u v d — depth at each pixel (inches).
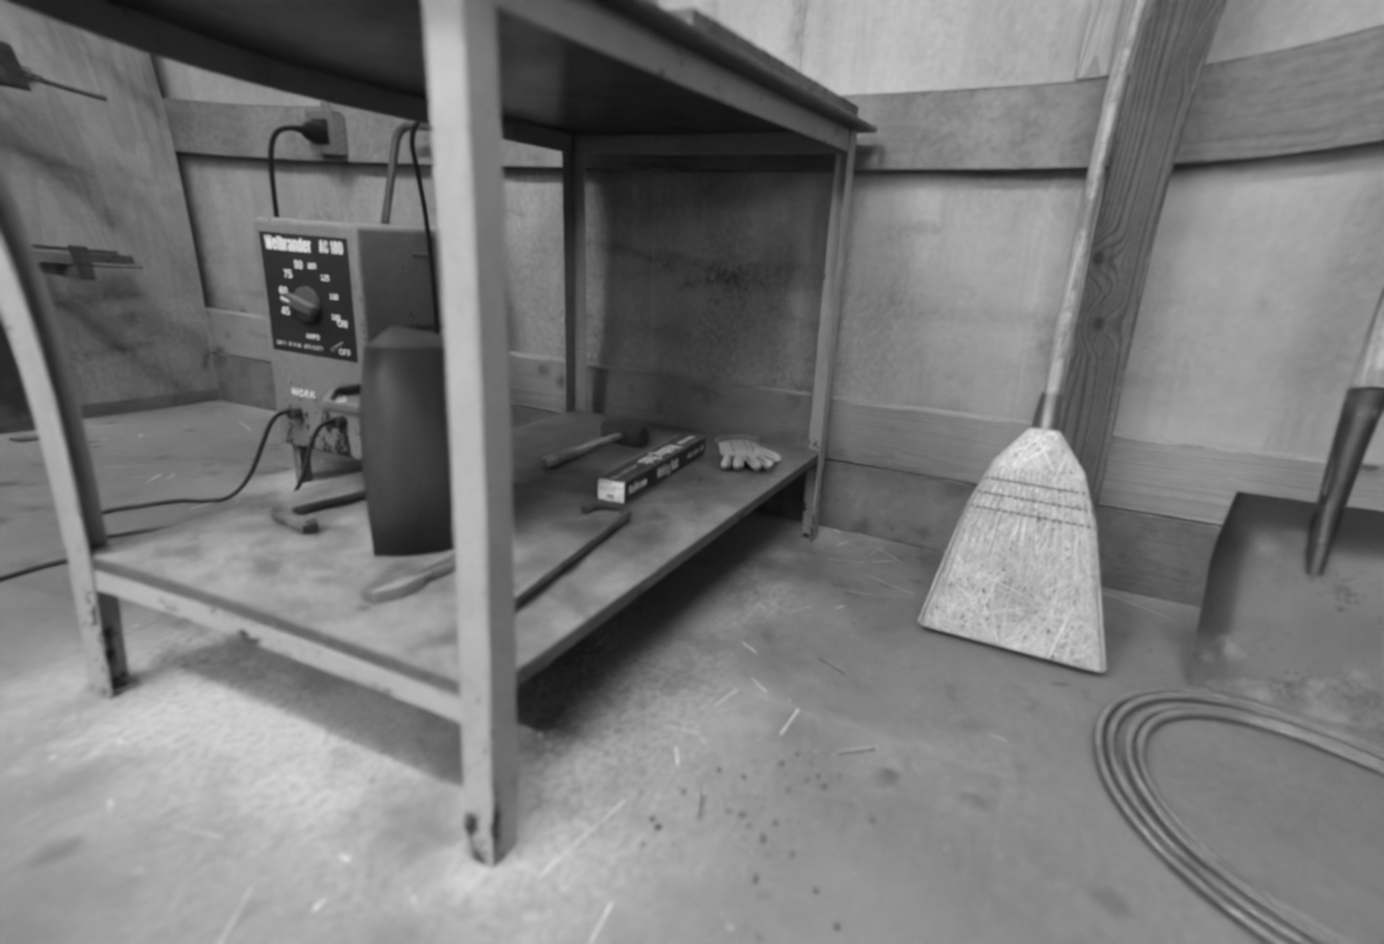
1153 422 60.70
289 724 41.83
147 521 67.84
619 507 50.82
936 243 64.70
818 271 69.66
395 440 40.82
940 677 48.97
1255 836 38.16
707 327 75.90
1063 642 50.43
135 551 42.59
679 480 58.53
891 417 68.08
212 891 32.15
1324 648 48.29
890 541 70.67
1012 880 33.96
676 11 35.94
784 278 71.24
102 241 97.26
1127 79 55.54
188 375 107.07
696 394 76.40
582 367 78.41
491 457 28.42
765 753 40.91
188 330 106.21
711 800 37.40
